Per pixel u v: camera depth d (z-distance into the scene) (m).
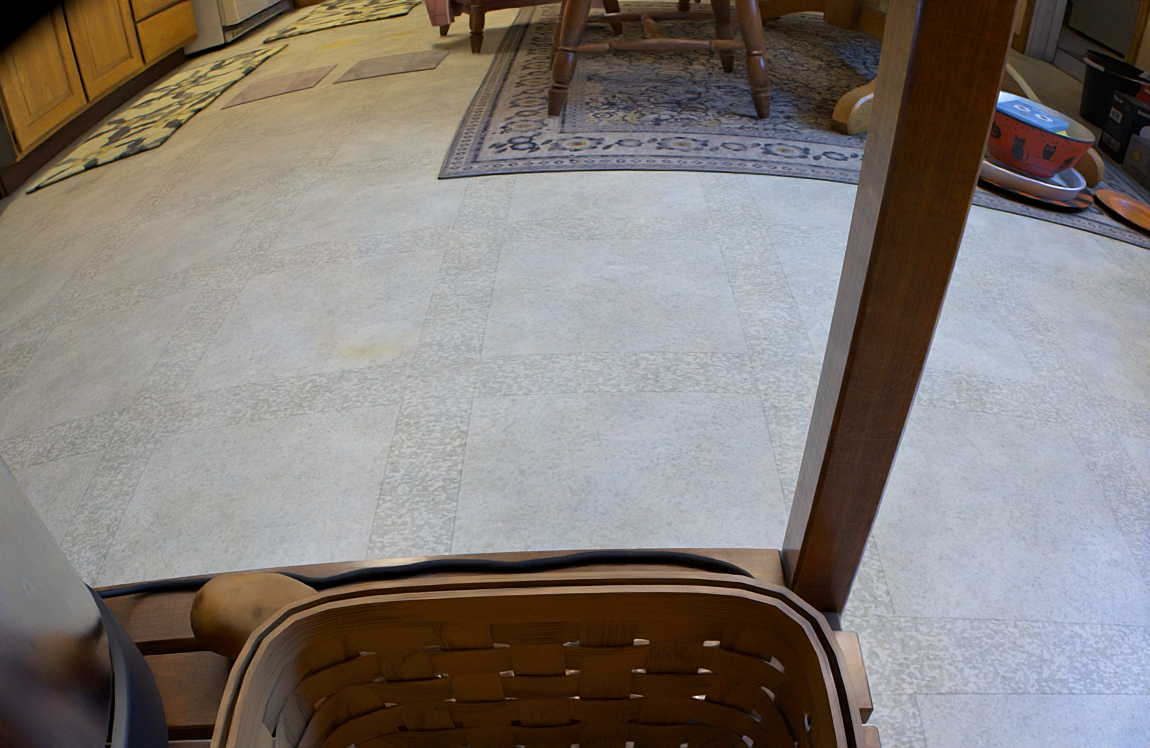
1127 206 1.261
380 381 0.836
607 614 0.372
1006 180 1.170
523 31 1.790
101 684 0.372
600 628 0.385
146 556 0.715
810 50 1.726
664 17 1.342
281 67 1.791
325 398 0.824
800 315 0.910
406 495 0.745
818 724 0.361
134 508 0.750
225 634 0.450
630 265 0.962
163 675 0.492
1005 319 0.946
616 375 0.835
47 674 0.316
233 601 0.451
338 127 1.344
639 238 1.004
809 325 0.899
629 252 0.982
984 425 0.819
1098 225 1.176
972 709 0.639
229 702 0.331
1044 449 0.807
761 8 1.839
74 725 0.340
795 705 0.389
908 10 0.208
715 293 0.929
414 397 0.819
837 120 1.260
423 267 0.968
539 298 0.918
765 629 0.373
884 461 0.423
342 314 0.914
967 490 0.764
